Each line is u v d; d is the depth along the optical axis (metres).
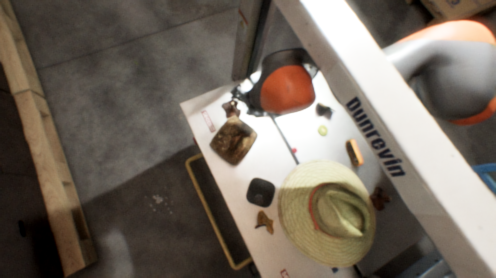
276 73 0.533
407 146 0.375
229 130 0.841
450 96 0.505
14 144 1.335
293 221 0.828
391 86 0.407
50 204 1.363
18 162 1.302
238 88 0.749
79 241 1.333
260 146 0.921
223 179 0.868
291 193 0.860
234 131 0.835
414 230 0.888
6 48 1.620
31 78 1.630
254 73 1.017
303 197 0.845
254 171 0.889
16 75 1.571
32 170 1.375
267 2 0.628
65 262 1.288
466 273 0.367
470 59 0.482
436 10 2.186
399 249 0.861
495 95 0.741
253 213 0.843
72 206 1.480
